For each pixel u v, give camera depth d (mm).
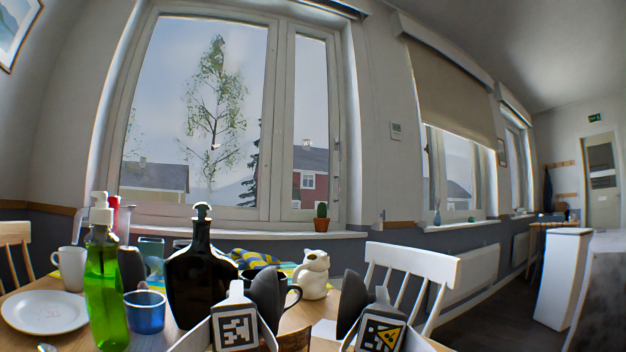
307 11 1372
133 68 1120
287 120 1356
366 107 1346
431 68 1575
